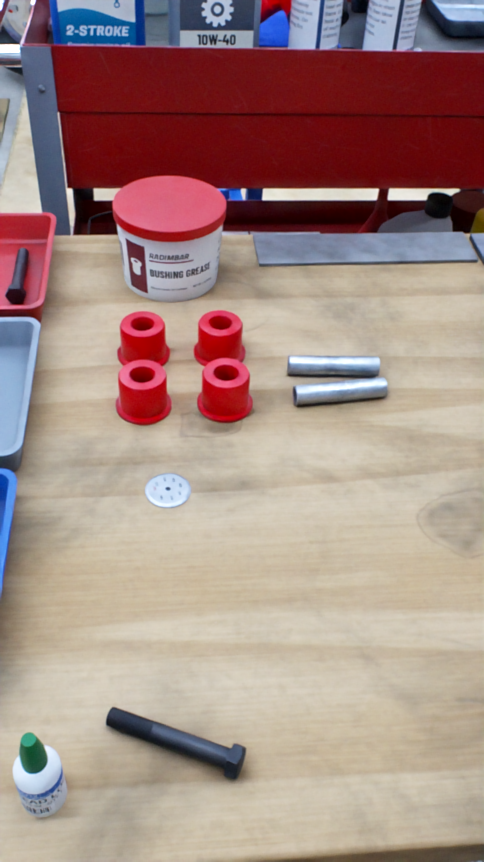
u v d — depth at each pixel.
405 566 0.635
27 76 0.986
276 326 0.852
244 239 0.974
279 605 0.604
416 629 0.594
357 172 1.115
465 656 0.580
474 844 0.491
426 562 0.639
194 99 1.025
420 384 0.795
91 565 0.622
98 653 0.569
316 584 0.619
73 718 0.534
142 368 0.737
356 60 1.009
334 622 0.595
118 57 0.982
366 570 0.631
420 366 0.815
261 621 0.593
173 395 0.767
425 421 0.757
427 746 0.531
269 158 1.090
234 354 0.795
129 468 0.697
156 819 0.490
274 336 0.840
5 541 0.591
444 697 0.556
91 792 0.500
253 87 1.021
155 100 1.022
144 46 0.977
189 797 0.501
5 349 0.797
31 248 0.933
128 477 0.689
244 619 0.594
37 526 0.647
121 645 0.574
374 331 0.854
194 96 1.022
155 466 0.700
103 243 0.954
